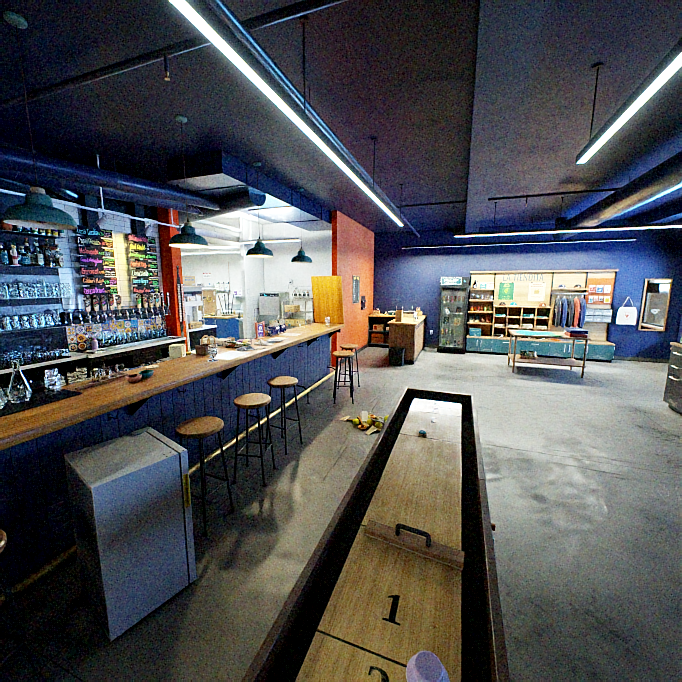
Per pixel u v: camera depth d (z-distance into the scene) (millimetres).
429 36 2009
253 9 1816
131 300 4958
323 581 1188
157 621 1745
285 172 4447
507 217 7343
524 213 6931
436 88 2540
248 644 1635
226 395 3464
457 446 2054
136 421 2496
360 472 1686
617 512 2595
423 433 2191
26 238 3646
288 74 2376
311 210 5954
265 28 1950
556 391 5559
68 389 2236
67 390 2185
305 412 4612
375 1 1763
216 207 4889
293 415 4505
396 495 1573
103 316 4392
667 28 1942
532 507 2650
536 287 8289
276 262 8231
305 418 4405
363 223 8106
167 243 5302
